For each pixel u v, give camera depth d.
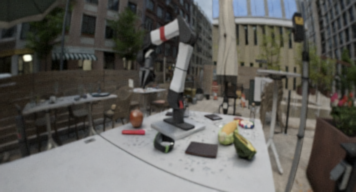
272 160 1.743
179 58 0.667
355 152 0.164
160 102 3.481
